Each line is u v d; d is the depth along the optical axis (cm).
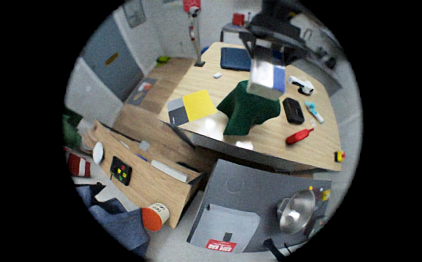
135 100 149.2
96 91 80.9
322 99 49.3
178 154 113.6
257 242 17.1
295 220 16.4
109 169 31.6
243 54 59.8
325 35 41.7
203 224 18.6
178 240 19.0
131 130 125.8
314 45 67.8
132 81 150.4
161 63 192.3
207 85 49.4
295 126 39.8
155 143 118.6
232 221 18.8
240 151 92.6
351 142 38.6
